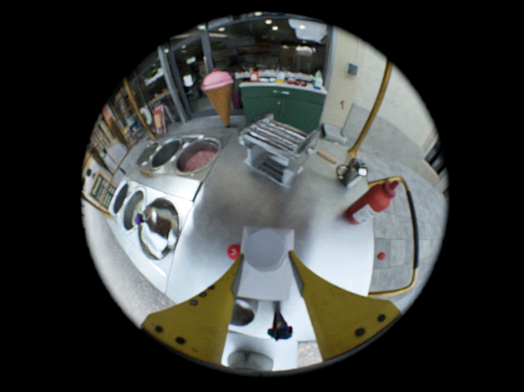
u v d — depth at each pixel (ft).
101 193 2.612
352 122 5.537
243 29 5.383
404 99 2.106
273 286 0.406
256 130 1.077
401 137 4.243
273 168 1.332
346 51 1.943
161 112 6.130
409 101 1.895
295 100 4.163
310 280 0.199
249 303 0.591
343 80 3.610
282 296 0.400
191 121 8.246
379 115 4.215
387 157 5.852
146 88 9.189
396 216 3.829
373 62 1.620
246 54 17.666
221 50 15.521
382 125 4.564
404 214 3.800
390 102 3.030
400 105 2.659
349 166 1.058
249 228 0.543
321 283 0.182
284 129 1.128
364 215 0.826
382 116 4.137
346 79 3.475
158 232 0.887
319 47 3.699
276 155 1.301
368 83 2.973
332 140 6.098
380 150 6.117
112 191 3.489
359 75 2.865
